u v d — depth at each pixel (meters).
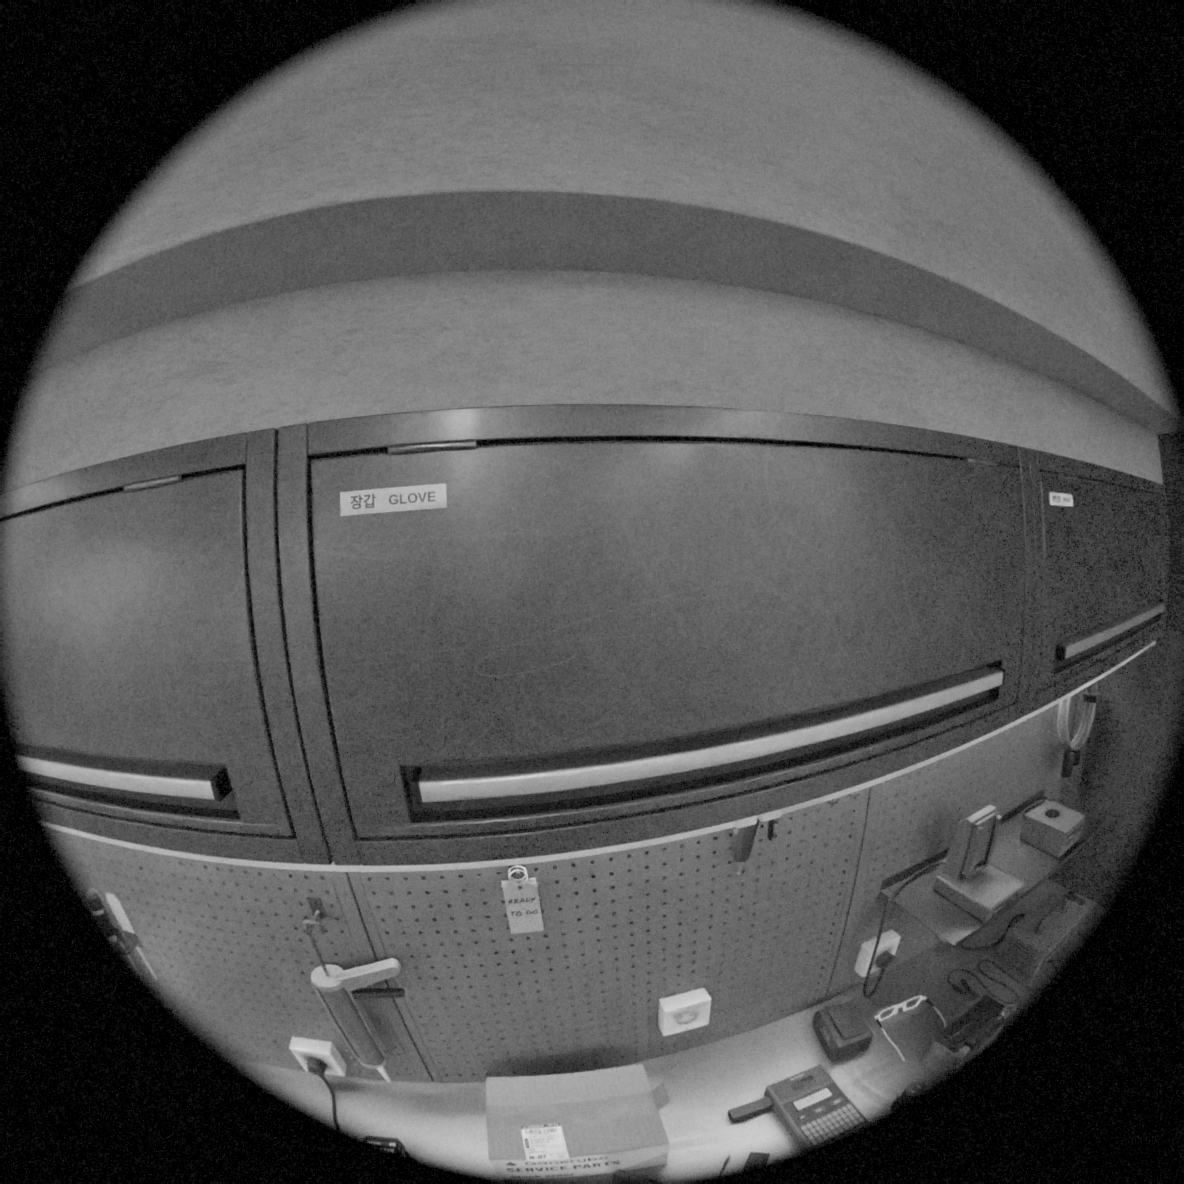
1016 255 0.620
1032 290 0.629
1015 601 0.485
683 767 0.390
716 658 0.402
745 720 0.410
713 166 0.487
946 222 0.573
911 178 0.557
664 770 0.386
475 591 0.362
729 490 0.397
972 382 0.816
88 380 0.490
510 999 0.659
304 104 0.374
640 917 0.694
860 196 0.533
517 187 0.444
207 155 0.351
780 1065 0.652
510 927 0.626
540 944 0.664
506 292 0.632
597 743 0.385
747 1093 0.595
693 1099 0.602
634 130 0.464
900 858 0.807
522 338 0.641
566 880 0.667
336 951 0.598
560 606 0.375
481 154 0.432
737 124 0.491
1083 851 0.824
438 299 0.614
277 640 0.333
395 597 0.350
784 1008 0.782
